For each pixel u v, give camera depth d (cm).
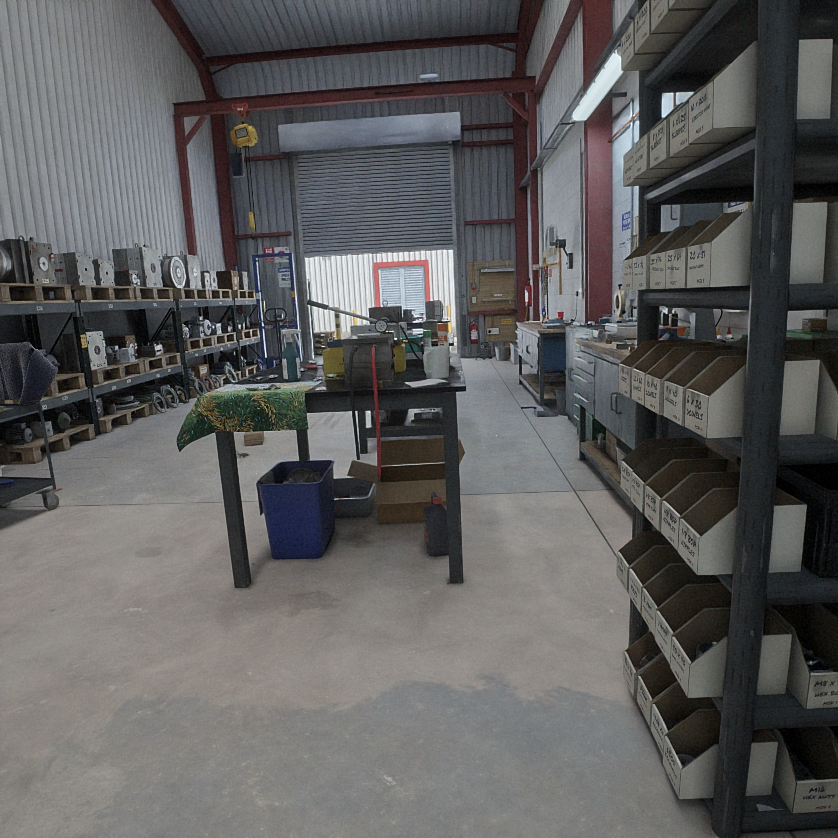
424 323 504.5
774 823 127.5
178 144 961.6
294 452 501.9
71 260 596.5
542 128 927.6
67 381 613.3
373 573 271.0
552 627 219.2
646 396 150.6
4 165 584.5
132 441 576.4
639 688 166.7
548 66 805.7
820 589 116.1
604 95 454.1
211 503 379.8
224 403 240.2
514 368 995.8
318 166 1145.7
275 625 230.1
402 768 155.4
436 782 150.1
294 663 204.7
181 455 510.5
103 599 256.4
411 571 271.2
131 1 831.1
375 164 1142.6
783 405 115.4
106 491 415.8
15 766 159.4
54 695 190.7
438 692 185.9
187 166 975.3
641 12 139.7
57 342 594.4
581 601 236.7
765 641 125.4
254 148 1154.3
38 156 632.5
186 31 999.4
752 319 107.9
